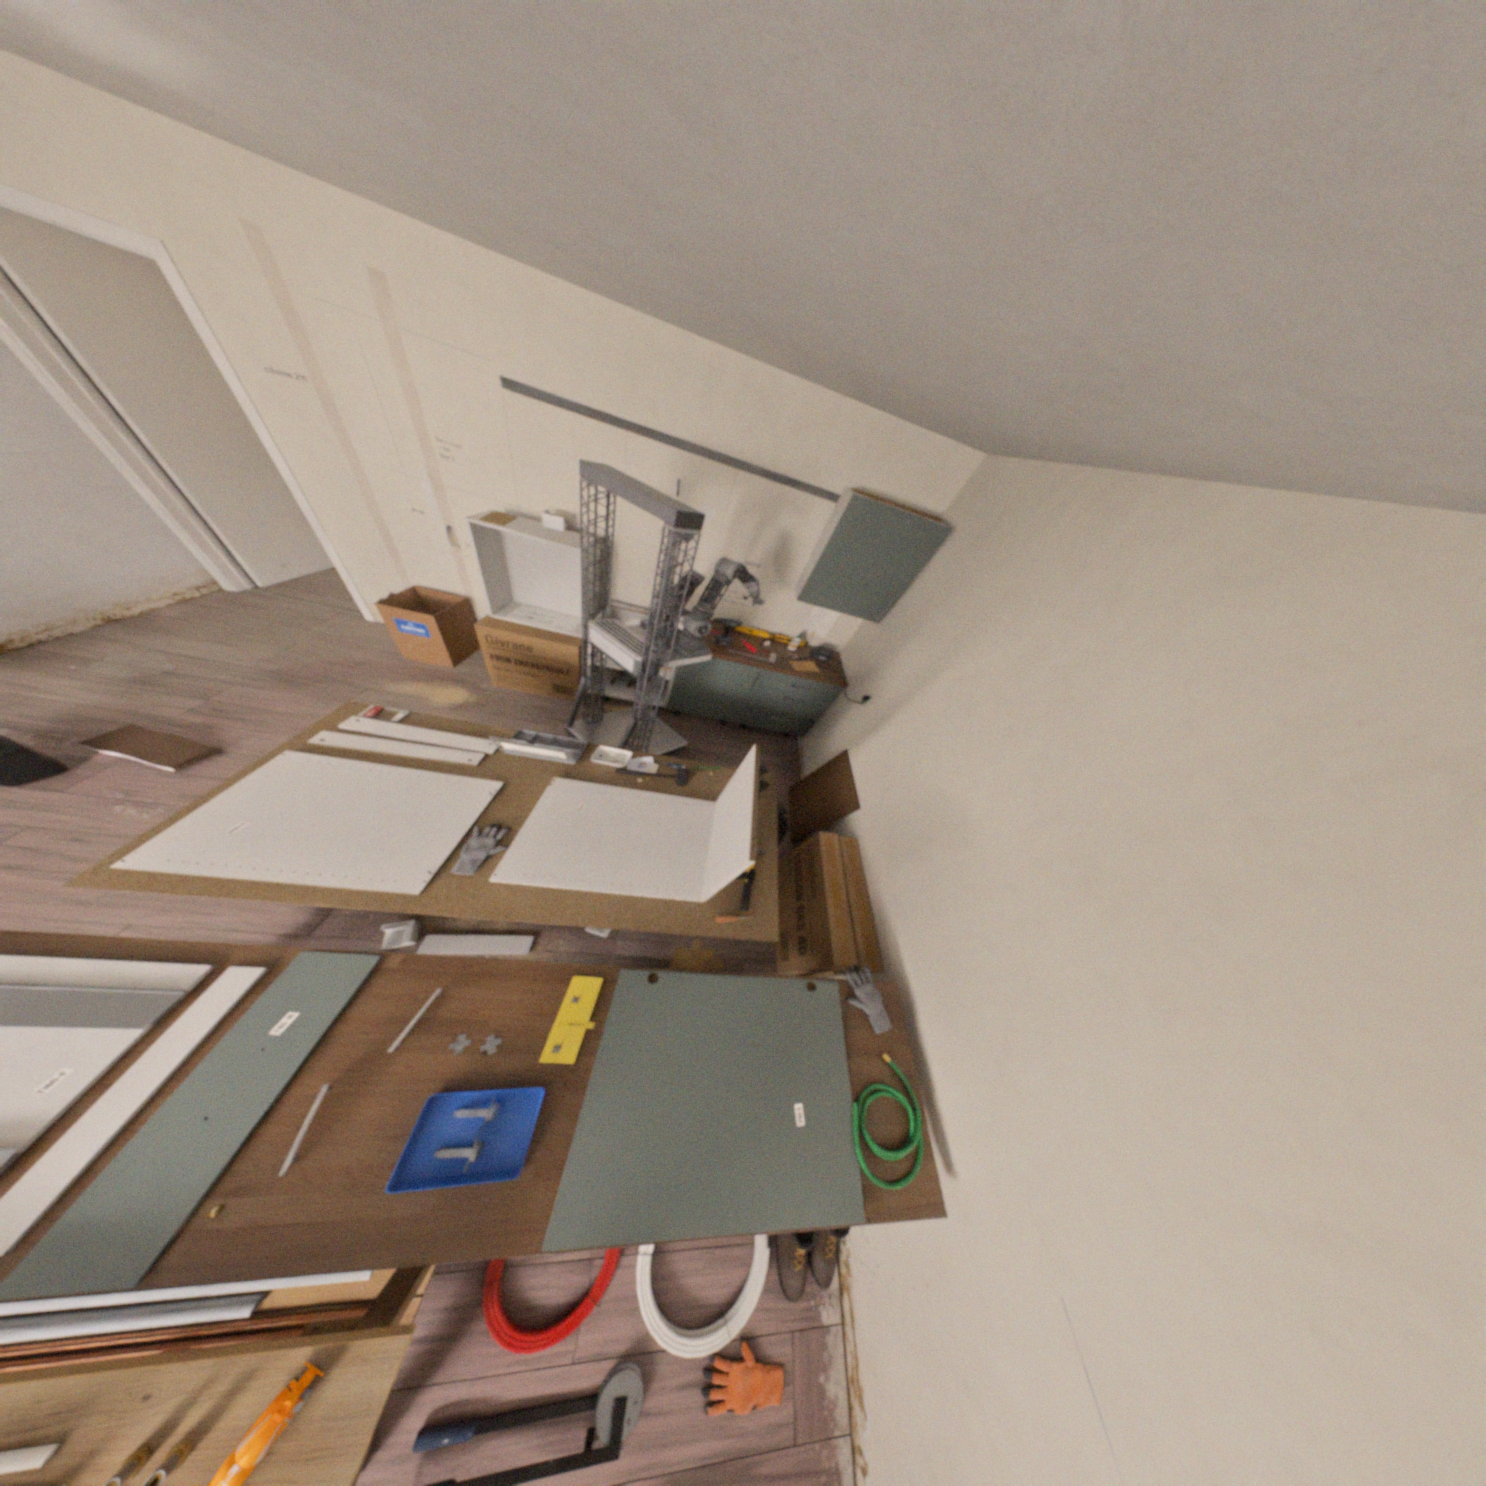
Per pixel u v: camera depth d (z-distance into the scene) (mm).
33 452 1940
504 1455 930
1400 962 552
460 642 2894
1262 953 669
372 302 1637
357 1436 559
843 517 2019
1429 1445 447
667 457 2068
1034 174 308
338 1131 796
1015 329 572
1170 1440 606
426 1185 762
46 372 1865
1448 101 187
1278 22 182
